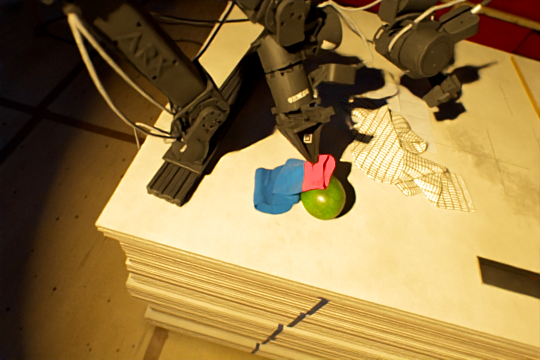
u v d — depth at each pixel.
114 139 1.505
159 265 0.595
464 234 0.570
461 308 0.488
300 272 0.480
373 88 0.778
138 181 0.525
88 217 1.265
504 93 0.868
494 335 0.472
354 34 0.916
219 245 0.484
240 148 0.601
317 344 0.749
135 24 0.312
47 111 1.535
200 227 0.496
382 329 0.606
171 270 0.607
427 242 0.548
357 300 0.476
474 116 0.783
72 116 1.543
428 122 0.737
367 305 0.478
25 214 1.230
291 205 0.544
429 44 0.442
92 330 1.045
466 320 0.478
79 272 1.142
